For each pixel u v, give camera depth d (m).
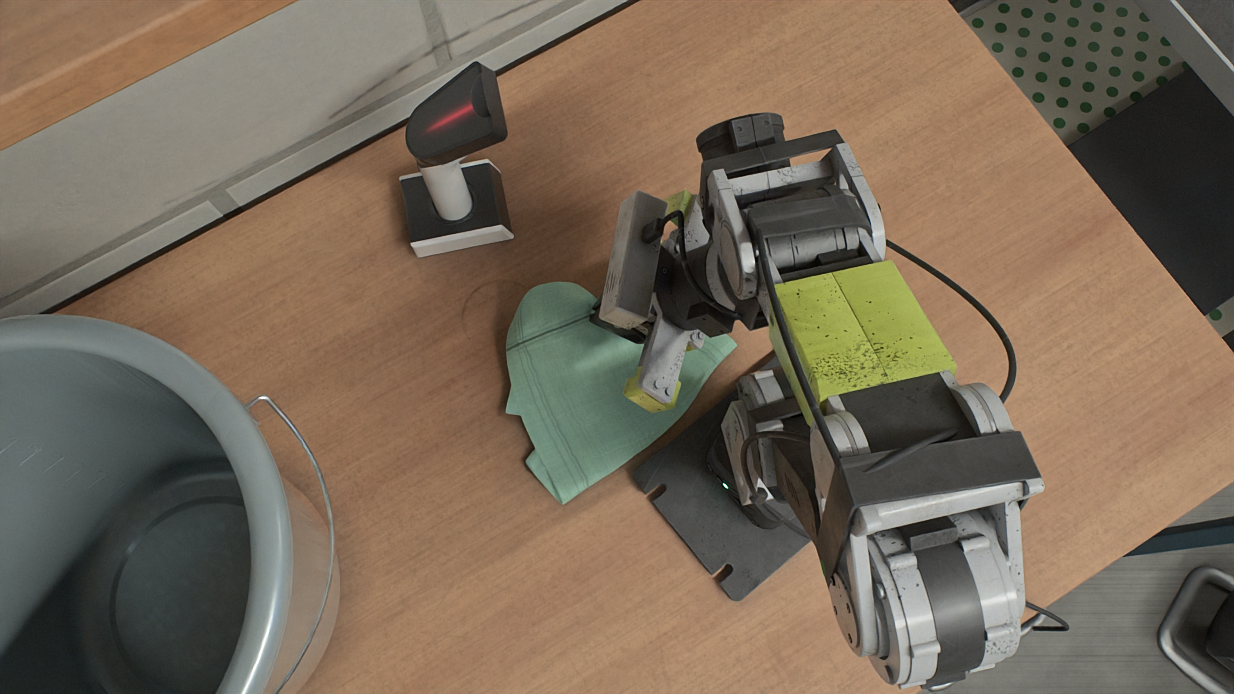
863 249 0.516
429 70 0.834
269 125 0.780
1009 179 0.836
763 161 0.559
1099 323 0.801
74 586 0.742
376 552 0.758
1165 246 1.166
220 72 0.698
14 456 0.629
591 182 0.839
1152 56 1.269
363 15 0.728
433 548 0.758
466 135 0.668
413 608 0.746
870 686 0.728
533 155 0.847
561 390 0.759
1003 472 0.406
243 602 0.744
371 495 0.770
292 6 0.680
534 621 0.743
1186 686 1.555
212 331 0.807
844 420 0.430
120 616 0.742
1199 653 1.568
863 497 0.400
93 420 0.641
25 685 0.660
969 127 0.850
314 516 0.710
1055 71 1.264
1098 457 0.772
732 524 0.751
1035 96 1.255
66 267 0.801
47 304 0.829
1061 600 1.593
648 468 0.764
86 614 0.744
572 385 0.756
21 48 0.285
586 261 0.820
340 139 0.853
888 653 0.449
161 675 0.730
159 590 0.747
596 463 0.761
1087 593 1.595
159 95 0.685
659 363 0.656
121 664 0.736
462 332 0.805
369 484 0.772
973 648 0.431
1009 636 0.431
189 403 0.517
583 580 0.750
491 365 0.797
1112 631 1.579
